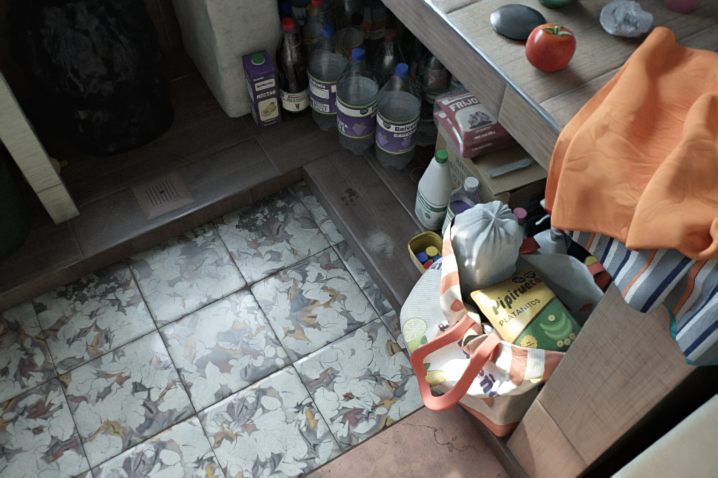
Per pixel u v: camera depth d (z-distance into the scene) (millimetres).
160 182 1805
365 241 1707
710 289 678
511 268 1356
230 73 1820
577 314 1439
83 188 1796
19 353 1596
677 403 1180
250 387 1554
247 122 1942
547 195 842
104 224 1729
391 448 1477
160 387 1551
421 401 1538
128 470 1444
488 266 1290
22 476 1434
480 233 1250
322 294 1697
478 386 1322
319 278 1724
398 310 1640
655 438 1495
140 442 1480
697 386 1113
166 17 2017
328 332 1636
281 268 1740
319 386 1556
